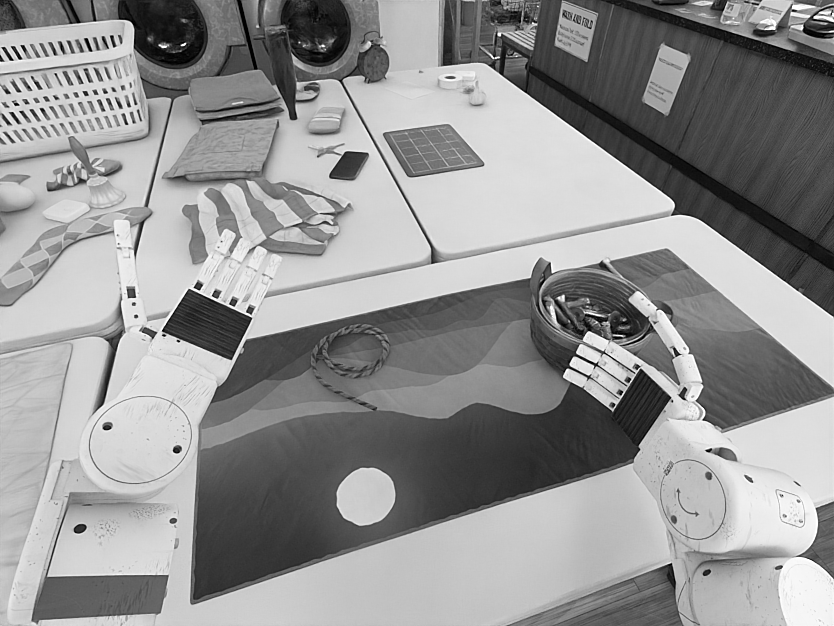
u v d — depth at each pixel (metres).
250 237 0.945
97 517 0.341
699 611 0.374
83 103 1.238
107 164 1.212
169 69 2.367
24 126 1.222
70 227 0.999
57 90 1.194
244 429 0.643
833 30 1.624
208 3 2.205
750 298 0.823
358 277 0.903
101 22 1.399
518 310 0.809
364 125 1.464
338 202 1.050
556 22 3.046
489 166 1.208
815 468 0.589
